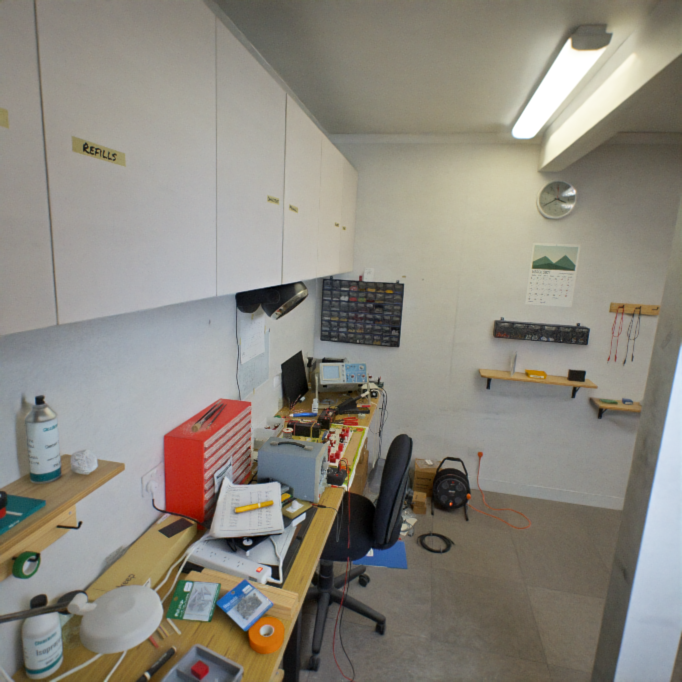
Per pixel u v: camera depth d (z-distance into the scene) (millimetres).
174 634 1155
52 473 987
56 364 1075
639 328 3023
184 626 1181
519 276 3120
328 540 1891
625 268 2976
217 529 1402
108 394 1262
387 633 2096
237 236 1352
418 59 1904
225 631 1172
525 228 3058
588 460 3244
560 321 3117
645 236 2919
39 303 687
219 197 1220
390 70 2032
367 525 2011
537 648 2056
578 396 3180
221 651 1114
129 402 1356
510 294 3153
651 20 1450
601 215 2950
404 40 1741
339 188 2663
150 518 1518
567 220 2996
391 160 3158
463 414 3372
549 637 2119
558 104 2159
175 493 1576
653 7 1437
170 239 1012
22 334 977
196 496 1560
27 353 994
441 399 3386
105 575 1270
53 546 1114
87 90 743
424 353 3351
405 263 3263
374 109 2595
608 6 1444
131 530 1420
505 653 2021
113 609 703
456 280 3211
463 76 2059
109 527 1315
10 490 948
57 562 1131
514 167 3005
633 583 1249
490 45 1747
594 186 2929
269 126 1523
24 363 989
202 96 1092
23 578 958
